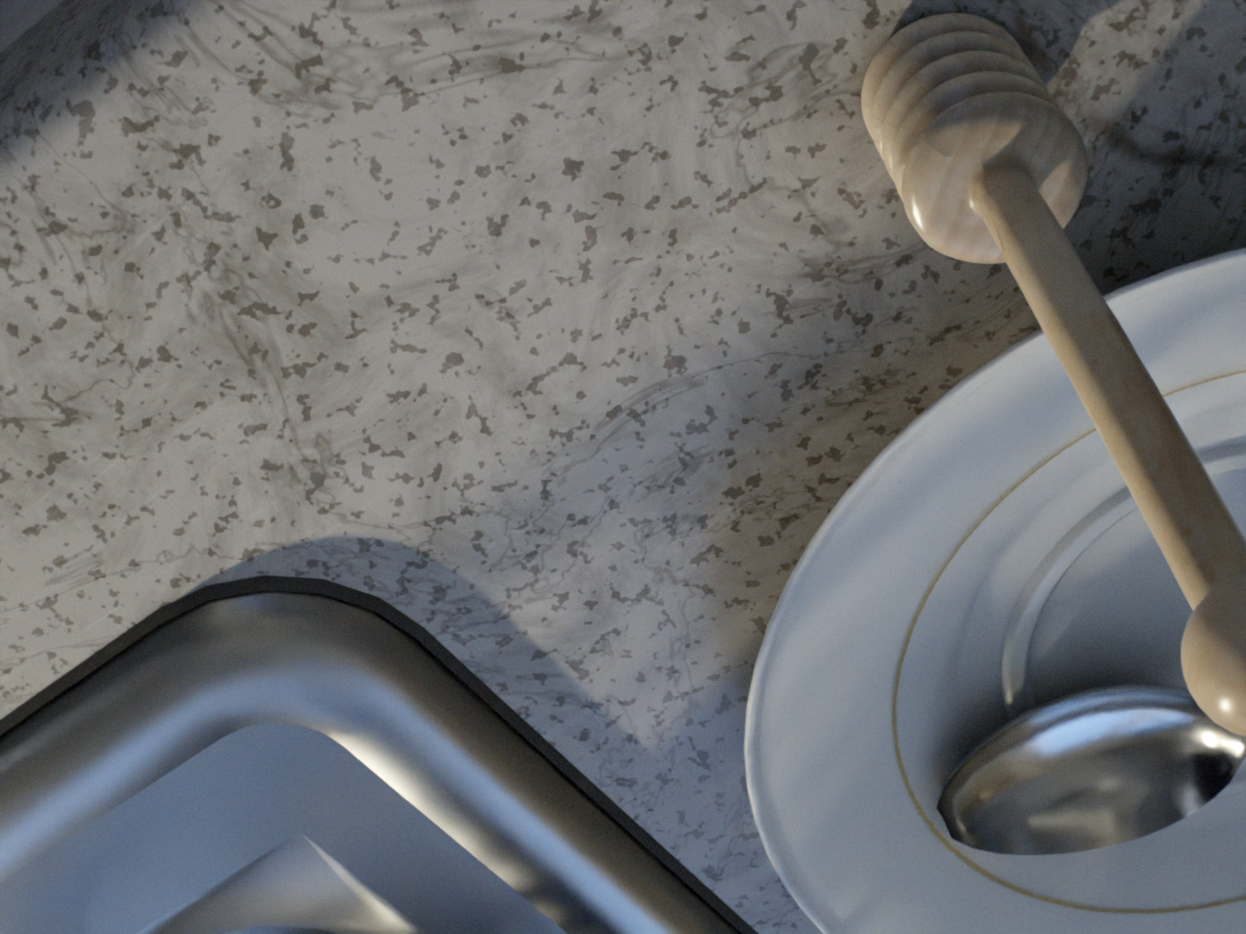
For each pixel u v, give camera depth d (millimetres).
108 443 249
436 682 273
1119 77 233
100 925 295
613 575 269
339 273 238
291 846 289
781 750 266
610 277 242
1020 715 272
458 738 277
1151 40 230
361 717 272
